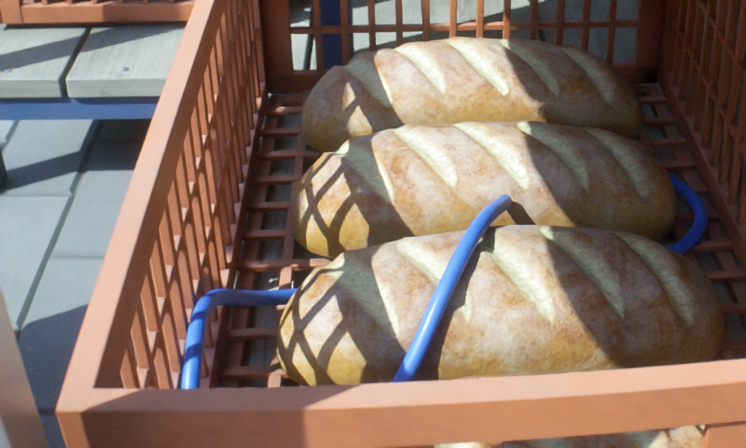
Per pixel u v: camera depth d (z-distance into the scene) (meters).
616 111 0.825
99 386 0.357
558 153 0.718
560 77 0.818
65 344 0.838
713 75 0.800
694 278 0.628
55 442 0.741
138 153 1.102
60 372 0.808
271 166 0.820
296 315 0.595
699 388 0.368
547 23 0.923
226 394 0.354
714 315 0.621
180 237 0.540
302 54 1.039
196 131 0.599
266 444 0.356
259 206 0.760
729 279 0.709
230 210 0.711
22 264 0.925
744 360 0.379
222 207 0.681
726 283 0.719
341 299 0.584
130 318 0.408
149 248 0.448
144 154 0.485
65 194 1.032
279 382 0.605
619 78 0.846
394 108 0.792
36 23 1.068
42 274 0.921
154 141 0.495
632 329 0.587
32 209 1.001
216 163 0.666
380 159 0.700
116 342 0.384
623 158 0.733
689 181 0.819
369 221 0.682
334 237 0.691
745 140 0.742
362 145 0.720
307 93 0.911
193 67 0.565
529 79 0.811
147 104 1.003
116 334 0.385
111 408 0.343
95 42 1.044
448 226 0.680
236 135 0.744
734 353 0.660
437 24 0.913
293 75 0.910
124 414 0.343
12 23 1.053
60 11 1.055
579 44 1.081
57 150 1.097
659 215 0.723
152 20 1.071
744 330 0.680
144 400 0.348
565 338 0.576
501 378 0.368
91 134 1.130
